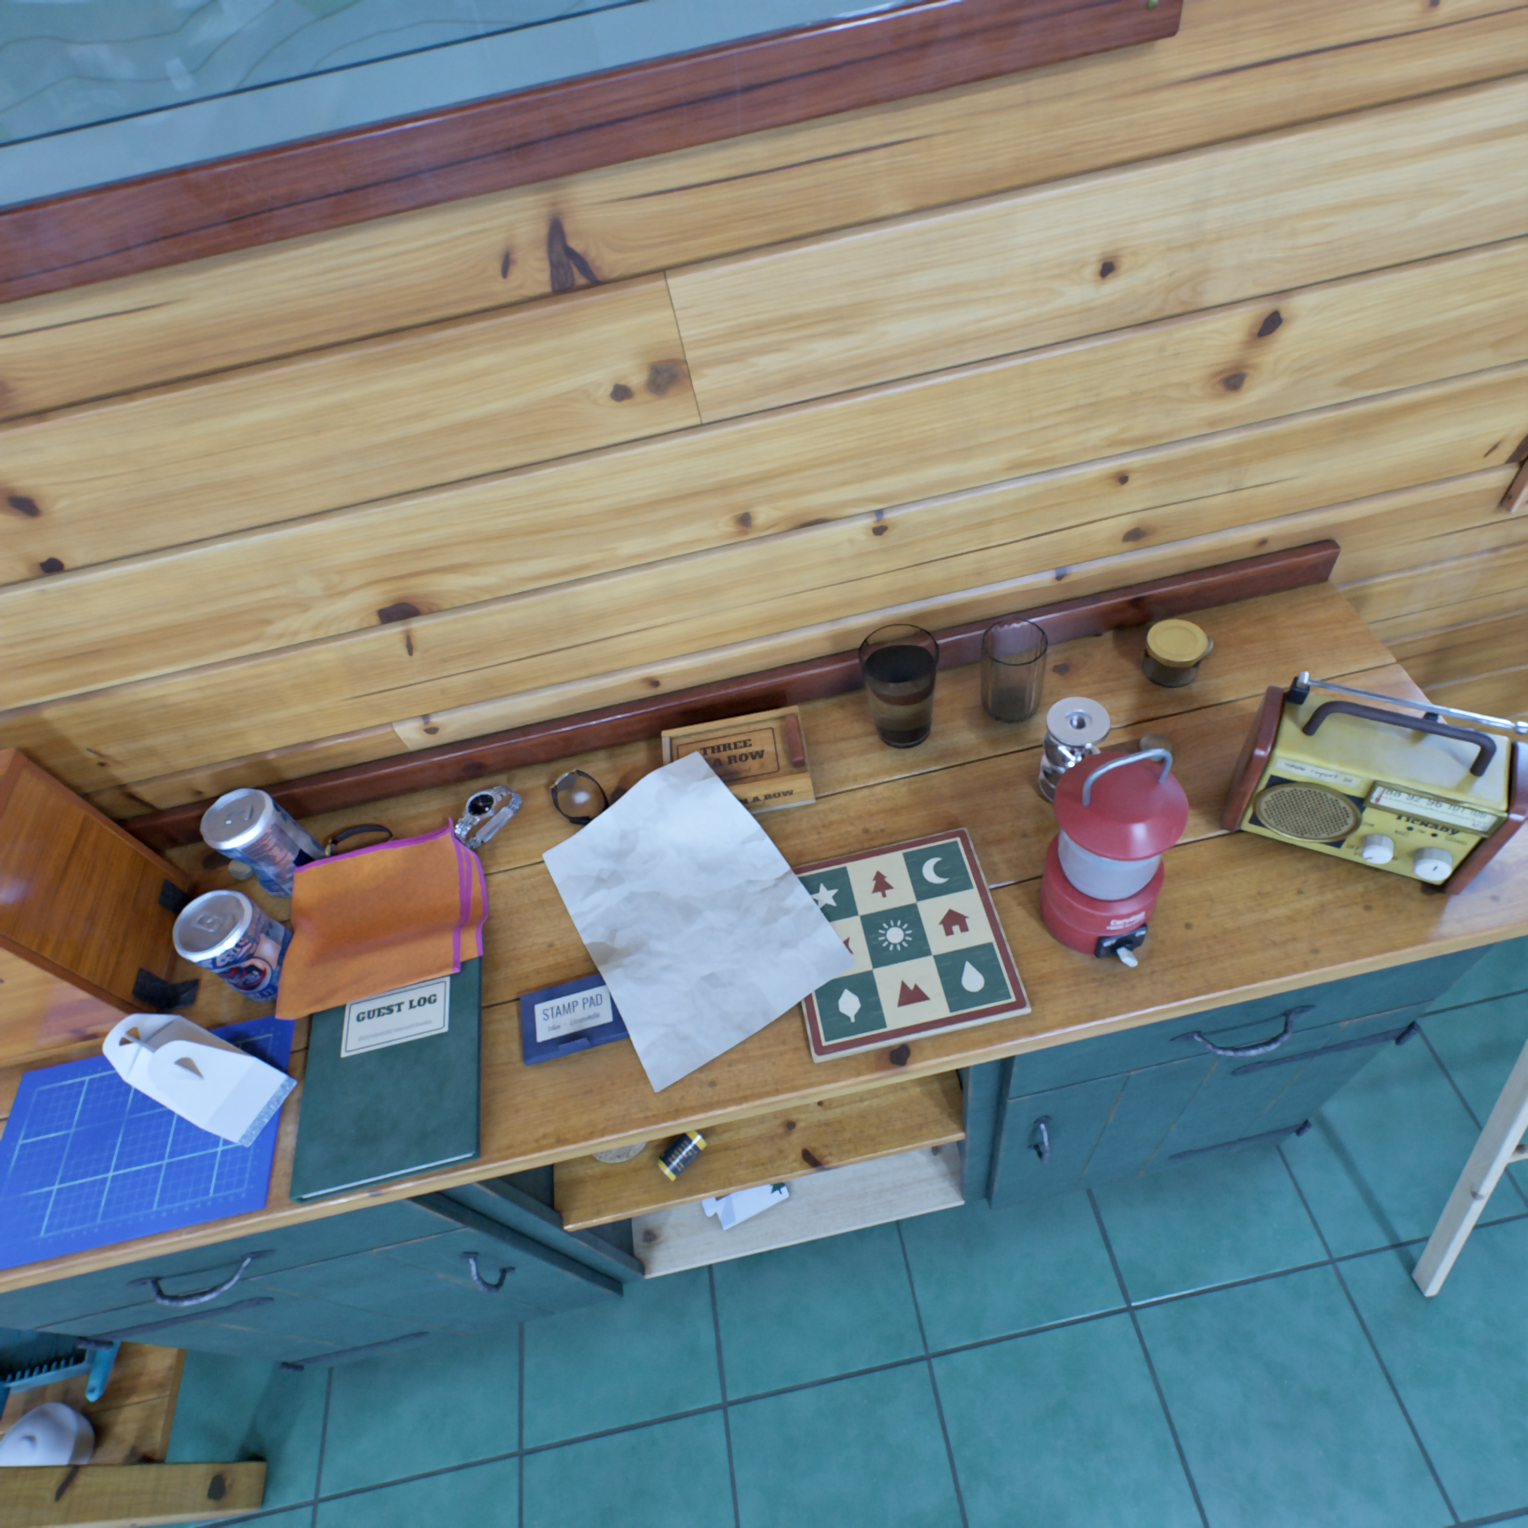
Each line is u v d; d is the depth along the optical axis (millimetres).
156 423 697
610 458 788
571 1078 826
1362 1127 1485
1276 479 943
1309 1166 1463
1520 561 1117
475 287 663
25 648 831
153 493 740
